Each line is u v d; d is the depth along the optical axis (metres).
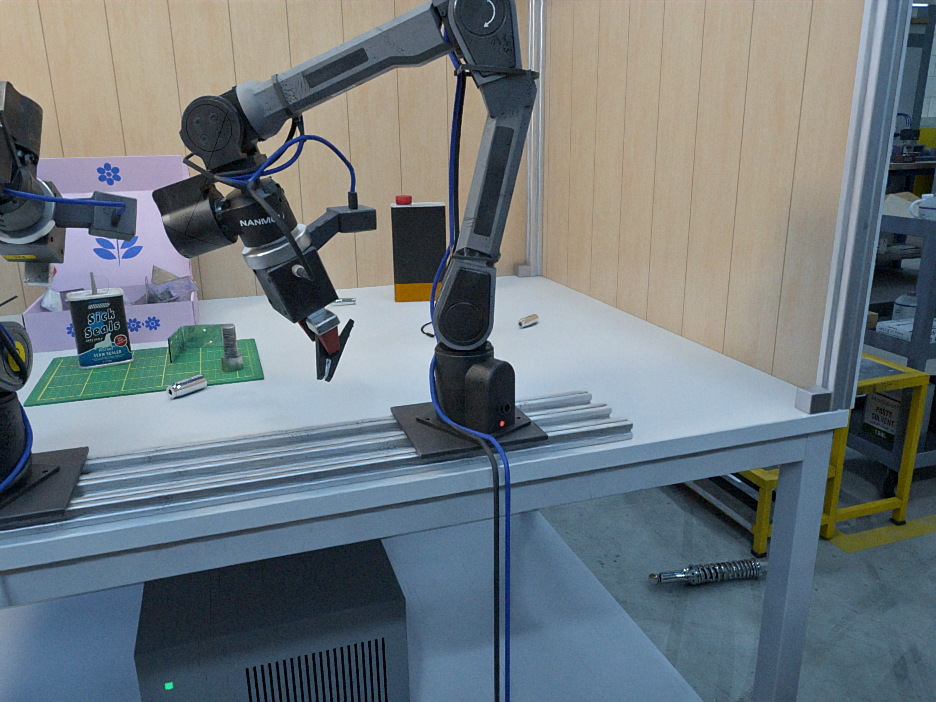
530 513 1.869
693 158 1.141
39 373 1.074
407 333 1.259
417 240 1.450
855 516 2.162
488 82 0.682
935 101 7.596
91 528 0.651
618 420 0.823
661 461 0.839
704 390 0.969
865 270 0.847
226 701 1.015
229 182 0.690
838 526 2.233
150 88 1.398
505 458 0.707
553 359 1.107
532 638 1.411
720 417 0.879
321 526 0.725
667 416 0.884
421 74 1.551
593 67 1.404
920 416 2.138
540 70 1.602
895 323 2.316
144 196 1.369
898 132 5.884
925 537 2.168
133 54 1.374
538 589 1.561
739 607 1.864
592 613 1.482
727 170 1.068
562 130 1.555
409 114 1.565
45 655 1.383
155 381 1.024
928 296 2.114
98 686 1.304
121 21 1.354
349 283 1.621
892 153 5.420
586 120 1.452
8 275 1.406
